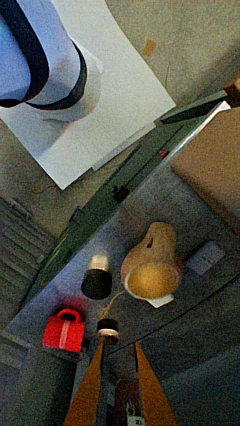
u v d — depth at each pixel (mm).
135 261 274
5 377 522
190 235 337
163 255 262
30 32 125
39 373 632
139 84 340
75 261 363
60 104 245
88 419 86
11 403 478
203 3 715
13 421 463
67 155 404
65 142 391
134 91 346
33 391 579
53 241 1245
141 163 497
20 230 1093
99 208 562
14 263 898
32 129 377
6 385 511
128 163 709
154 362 565
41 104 233
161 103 356
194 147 240
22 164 1061
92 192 1138
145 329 465
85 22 287
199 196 304
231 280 400
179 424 582
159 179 293
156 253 261
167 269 333
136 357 140
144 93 348
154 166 374
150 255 262
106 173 1089
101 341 411
